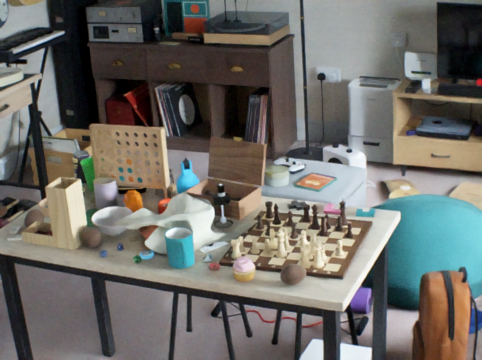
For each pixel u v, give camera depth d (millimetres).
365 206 4270
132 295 3914
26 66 5445
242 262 2409
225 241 2653
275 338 3456
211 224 2772
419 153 4864
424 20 5066
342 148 4787
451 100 4669
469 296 2917
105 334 3405
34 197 5057
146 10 5412
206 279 2437
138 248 2644
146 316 3735
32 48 4977
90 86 5844
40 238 2695
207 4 5355
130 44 5441
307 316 3654
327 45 5381
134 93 5748
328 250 2525
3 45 4947
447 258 3461
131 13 5347
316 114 5587
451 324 2885
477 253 3491
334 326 2343
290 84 5468
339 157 4736
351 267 2446
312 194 3940
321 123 5580
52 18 5638
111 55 5538
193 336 3563
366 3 5175
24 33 5184
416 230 3480
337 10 5268
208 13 5373
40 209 2910
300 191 3979
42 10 5526
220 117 5537
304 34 5094
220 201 2707
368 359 2884
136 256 2559
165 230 2649
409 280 3505
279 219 2712
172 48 5326
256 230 2681
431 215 3486
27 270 4194
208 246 2623
